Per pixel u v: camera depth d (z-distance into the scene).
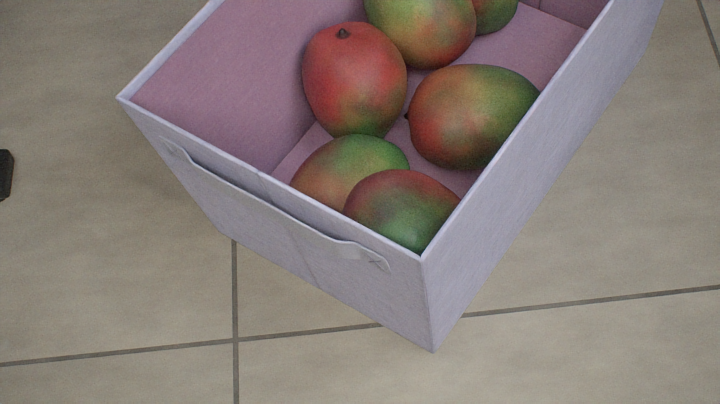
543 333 0.873
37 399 0.885
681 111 0.981
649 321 0.870
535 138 0.786
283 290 0.919
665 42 1.027
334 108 0.909
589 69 0.831
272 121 0.956
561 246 0.916
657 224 0.919
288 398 0.864
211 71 0.857
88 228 0.975
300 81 0.968
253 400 0.866
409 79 1.027
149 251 0.955
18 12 1.137
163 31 1.100
